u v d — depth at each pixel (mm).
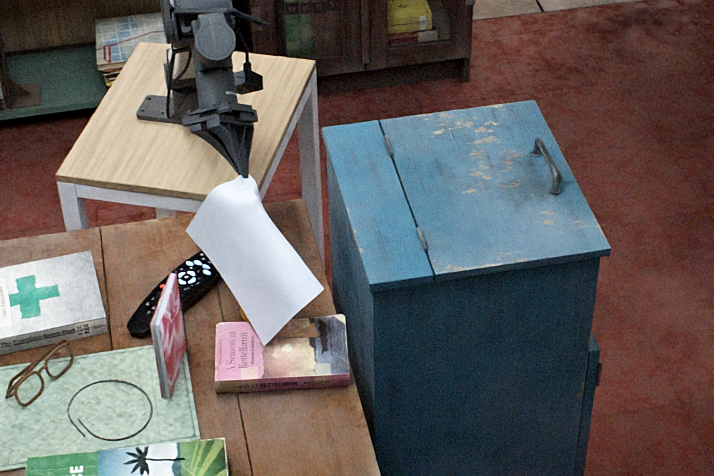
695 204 3590
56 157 3795
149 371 2136
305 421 2060
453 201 2218
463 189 2240
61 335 2186
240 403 2089
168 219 2414
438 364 2223
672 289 3351
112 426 2053
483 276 2122
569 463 2442
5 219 3601
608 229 3522
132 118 2696
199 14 2082
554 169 2214
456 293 2134
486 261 2109
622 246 3472
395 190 2242
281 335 2152
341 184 2256
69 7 3972
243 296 2144
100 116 2703
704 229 3515
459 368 2238
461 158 2301
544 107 3922
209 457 1956
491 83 4015
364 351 2278
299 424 2055
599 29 4221
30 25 3983
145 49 2878
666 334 3237
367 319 2192
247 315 2150
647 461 2952
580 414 2366
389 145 2321
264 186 2577
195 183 2540
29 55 4032
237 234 2101
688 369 3151
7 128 3902
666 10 4298
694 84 3995
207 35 2011
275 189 3670
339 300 2509
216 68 2085
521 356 2248
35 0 3937
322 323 2169
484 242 2142
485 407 2308
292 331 2158
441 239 2150
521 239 2146
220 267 2162
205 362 2155
